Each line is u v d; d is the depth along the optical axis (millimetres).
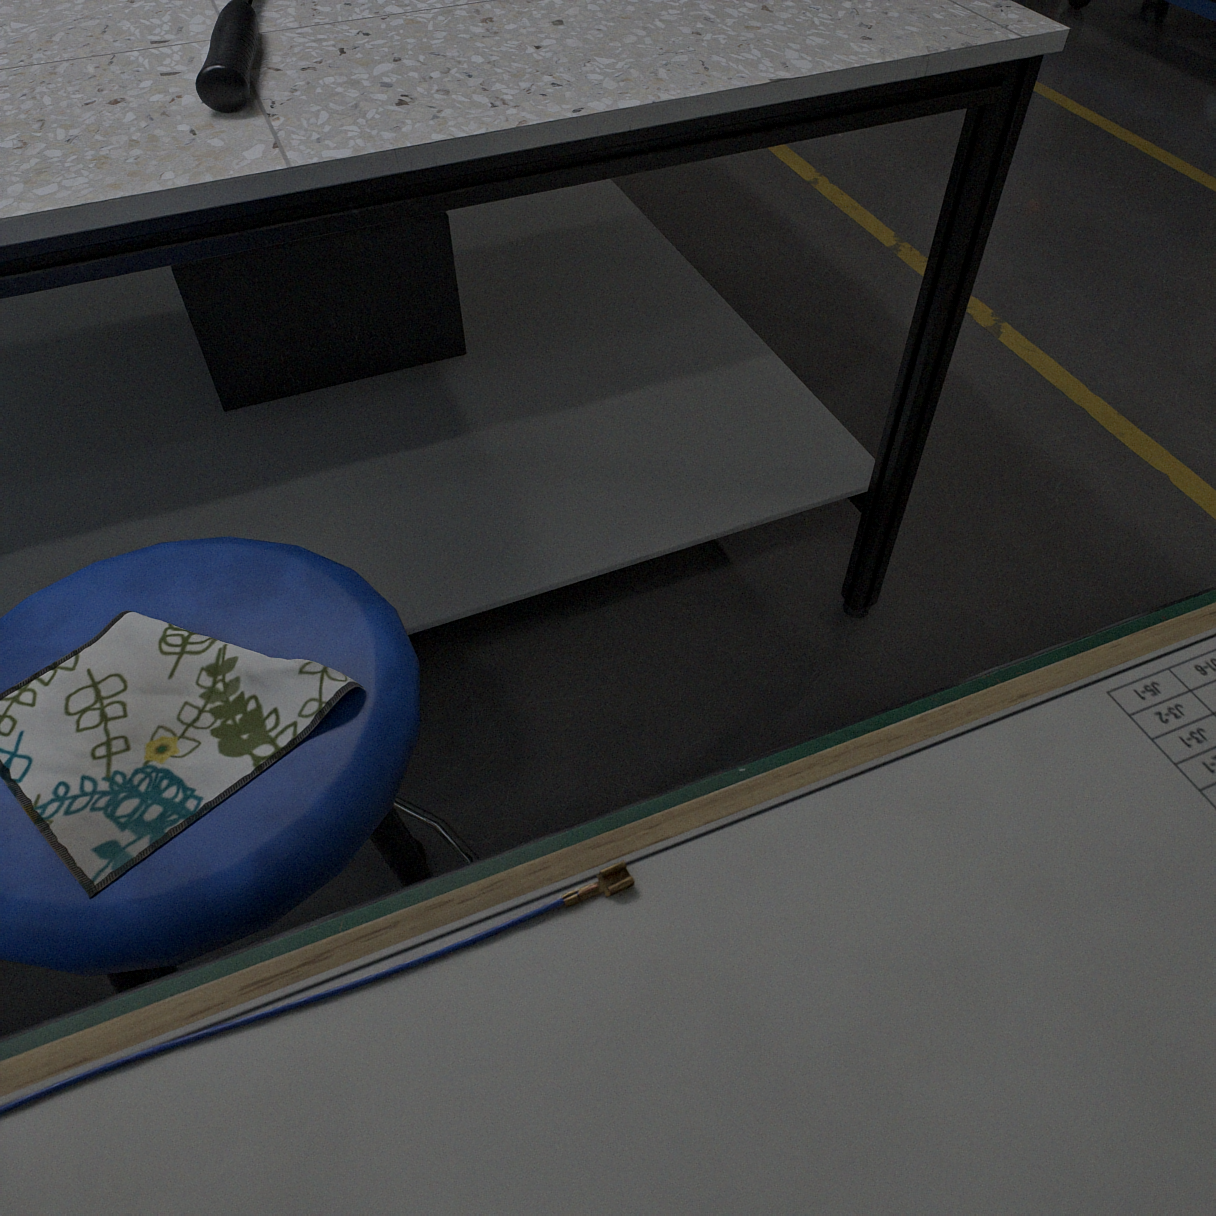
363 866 1157
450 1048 245
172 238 682
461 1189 225
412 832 1187
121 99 740
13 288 655
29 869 509
